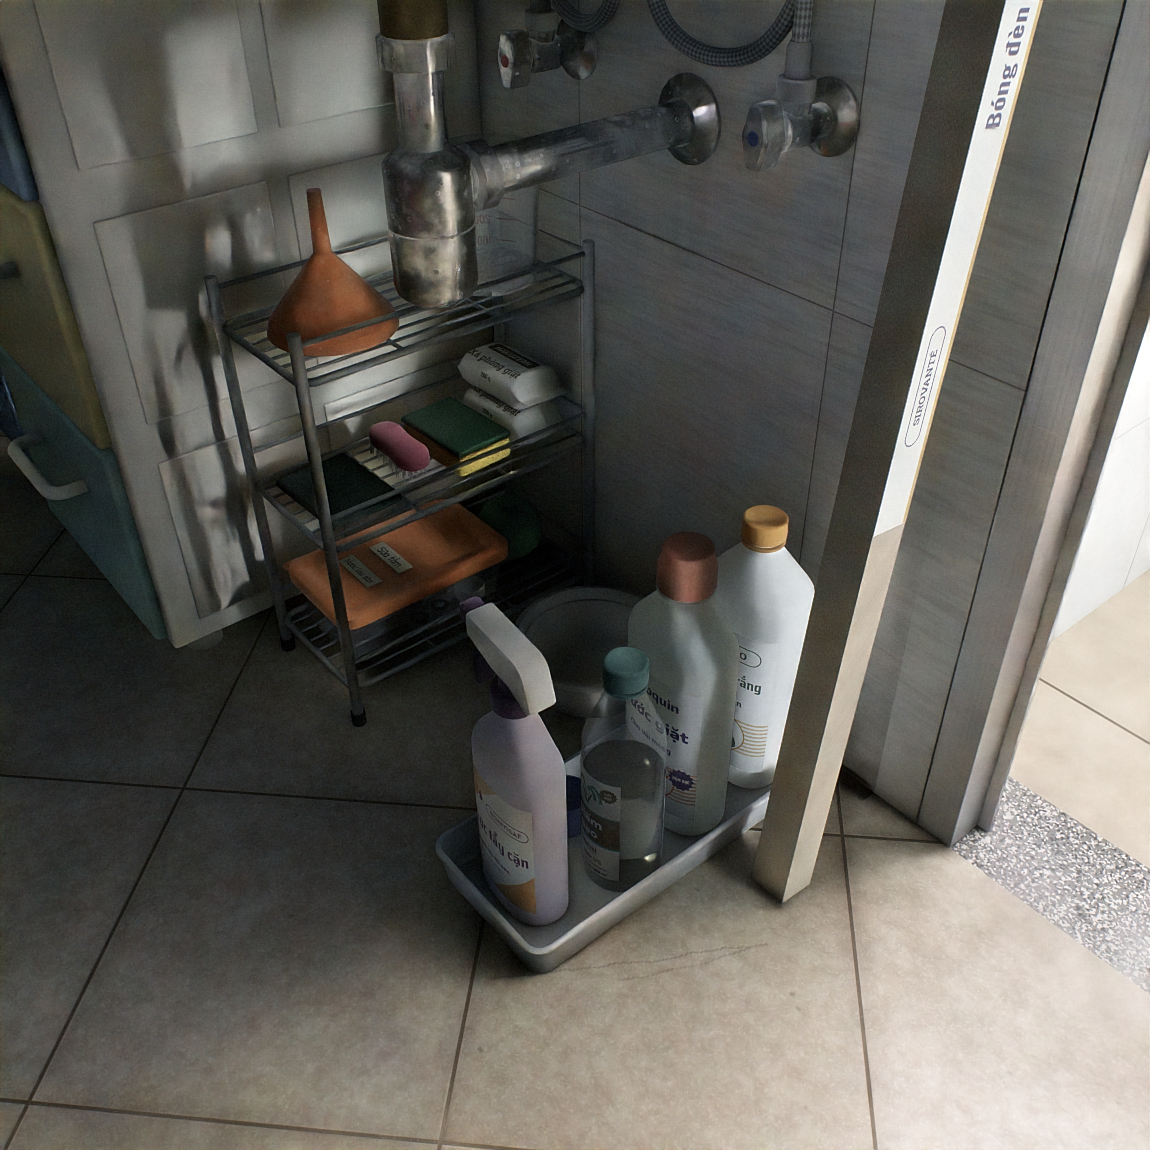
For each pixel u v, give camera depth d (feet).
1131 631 4.051
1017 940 3.050
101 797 3.481
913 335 2.250
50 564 4.430
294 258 3.466
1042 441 2.529
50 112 2.855
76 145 2.922
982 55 1.969
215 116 3.111
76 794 3.492
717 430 3.377
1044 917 3.106
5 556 4.475
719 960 3.010
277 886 3.213
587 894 3.169
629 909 3.093
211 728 3.712
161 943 3.068
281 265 3.449
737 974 2.977
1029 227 2.355
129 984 2.971
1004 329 2.494
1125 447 3.596
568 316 3.736
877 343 2.322
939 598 2.950
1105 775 3.512
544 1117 2.681
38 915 3.143
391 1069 2.779
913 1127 2.654
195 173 3.156
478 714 3.751
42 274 3.116
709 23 2.801
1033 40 2.198
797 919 3.109
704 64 2.865
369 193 3.517
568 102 3.323
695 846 3.141
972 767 3.098
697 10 2.815
